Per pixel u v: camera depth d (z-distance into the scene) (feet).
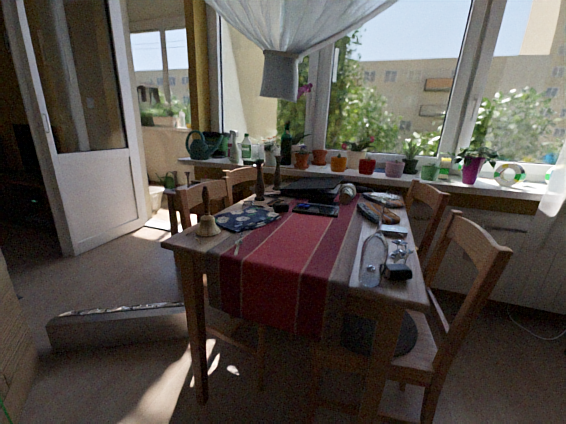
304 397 3.652
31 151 8.468
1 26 8.382
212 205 5.838
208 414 3.393
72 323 4.065
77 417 3.298
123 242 8.057
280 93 4.869
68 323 4.062
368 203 3.903
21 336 3.551
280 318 2.329
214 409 3.456
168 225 9.451
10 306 3.436
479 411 3.538
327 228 3.130
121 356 4.179
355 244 2.724
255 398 3.615
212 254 2.419
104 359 4.115
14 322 3.433
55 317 4.175
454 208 5.186
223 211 3.604
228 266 2.362
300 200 4.243
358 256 2.487
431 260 3.095
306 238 2.835
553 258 4.739
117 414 3.352
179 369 3.999
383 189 5.226
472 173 4.585
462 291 5.466
